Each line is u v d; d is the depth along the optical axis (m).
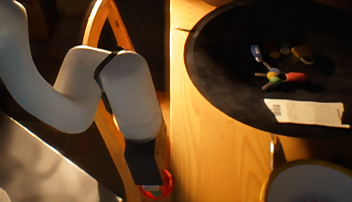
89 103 0.644
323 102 0.991
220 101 1.001
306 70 1.090
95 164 1.843
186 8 1.405
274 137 0.986
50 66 2.362
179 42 1.279
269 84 1.063
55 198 0.949
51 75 2.306
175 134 1.026
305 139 0.972
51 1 2.559
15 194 0.969
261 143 0.978
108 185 1.758
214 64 1.118
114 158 1.149
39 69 2.355
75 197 0.945
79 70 0.673
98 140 1.938
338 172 0.856
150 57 2.318
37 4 2.387
